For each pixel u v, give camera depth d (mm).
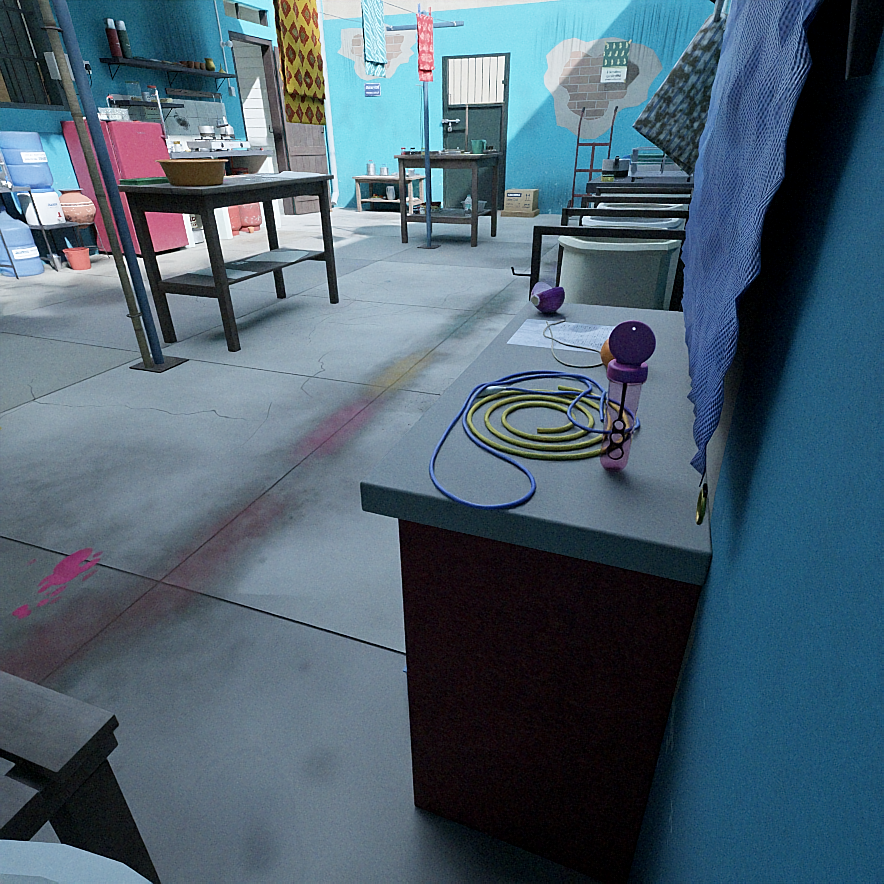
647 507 577
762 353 445
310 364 2663
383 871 827
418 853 846
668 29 6387
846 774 194
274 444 1968
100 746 613
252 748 991
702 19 6255
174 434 2041
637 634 596
